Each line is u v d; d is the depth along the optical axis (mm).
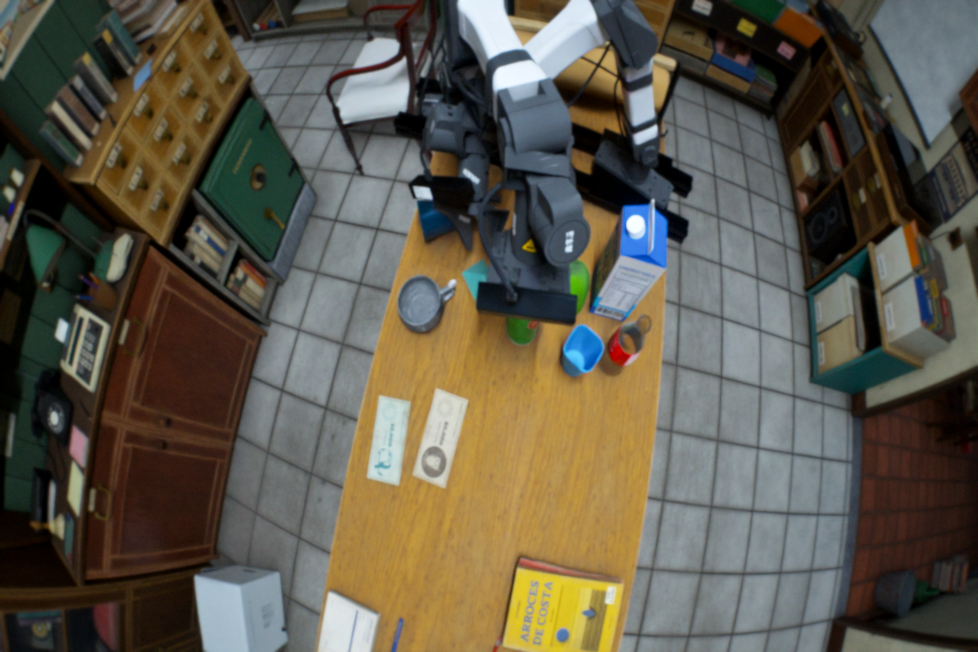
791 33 1597
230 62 1090
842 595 1281
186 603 1159
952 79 667
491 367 742
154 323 987
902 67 1071
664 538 1480
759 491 1516
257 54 2473
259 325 1770
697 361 1714
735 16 1709
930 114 909
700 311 1789
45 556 483
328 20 2399
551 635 553
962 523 1196
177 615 1080
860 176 1309
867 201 1260
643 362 743
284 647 1306
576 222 375
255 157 1376
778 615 1310
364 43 2403
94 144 655
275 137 1477
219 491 1430
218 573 1188
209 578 1100
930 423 1475
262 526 1479
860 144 1296
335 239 1908
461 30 456
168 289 1041
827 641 1207
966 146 675
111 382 792
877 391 1401
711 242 1907
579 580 582
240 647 1016
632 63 486
